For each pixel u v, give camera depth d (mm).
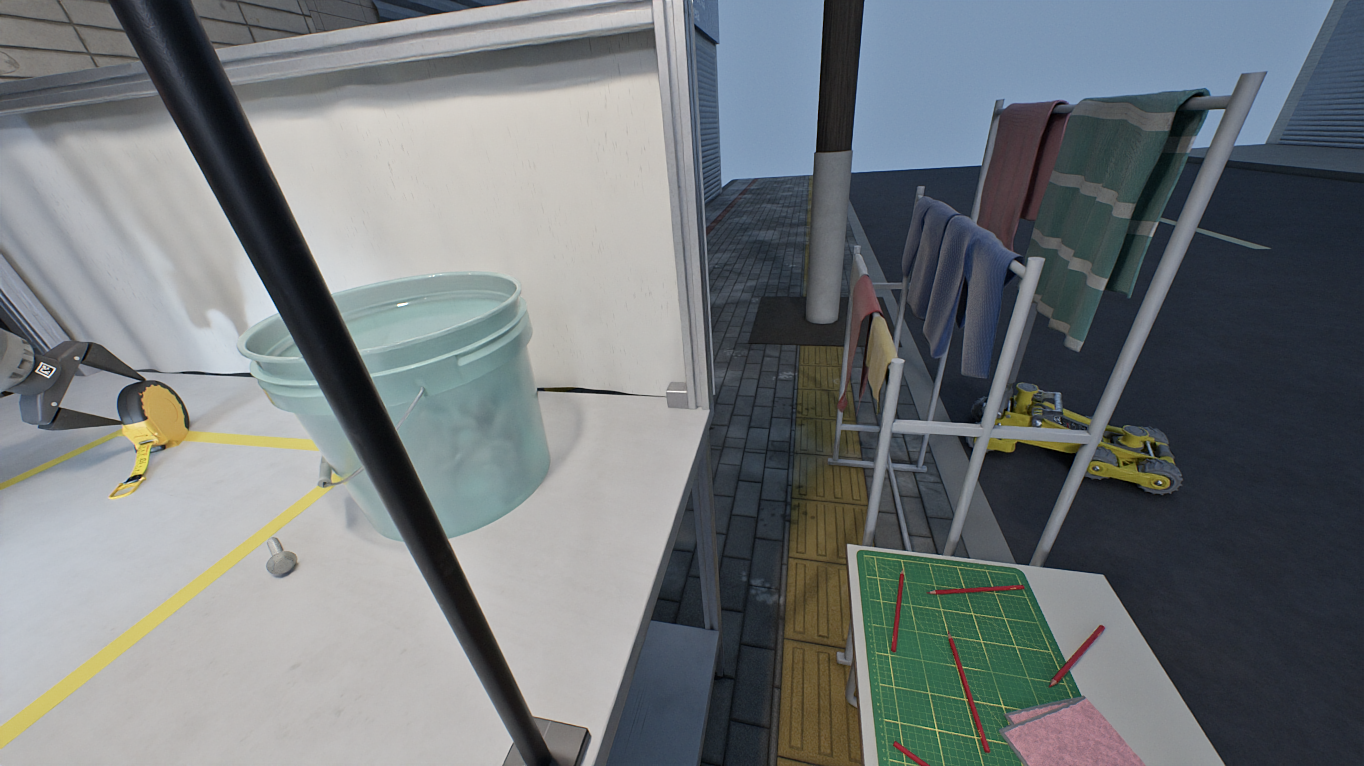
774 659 1313
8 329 2855
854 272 1491
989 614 799
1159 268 665
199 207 910
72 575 595
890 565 900
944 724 661
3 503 741
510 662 454
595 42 630
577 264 804
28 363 669
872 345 1060
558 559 562
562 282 827
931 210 1226
